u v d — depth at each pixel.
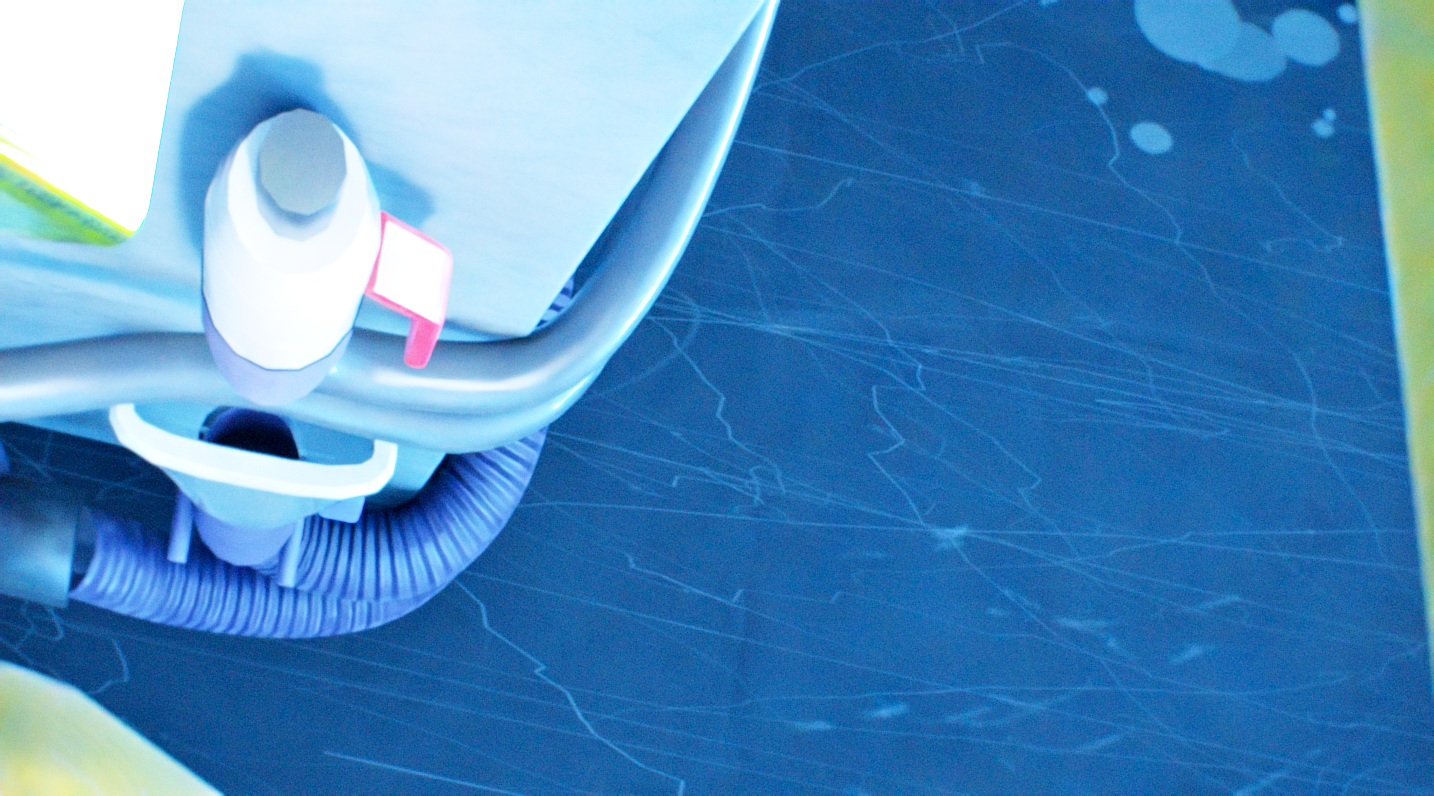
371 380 0.840
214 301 0.681
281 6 0.571
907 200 1.379
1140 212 1.400
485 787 1.314
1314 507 1.401
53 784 0.109
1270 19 1.424
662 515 1.342
